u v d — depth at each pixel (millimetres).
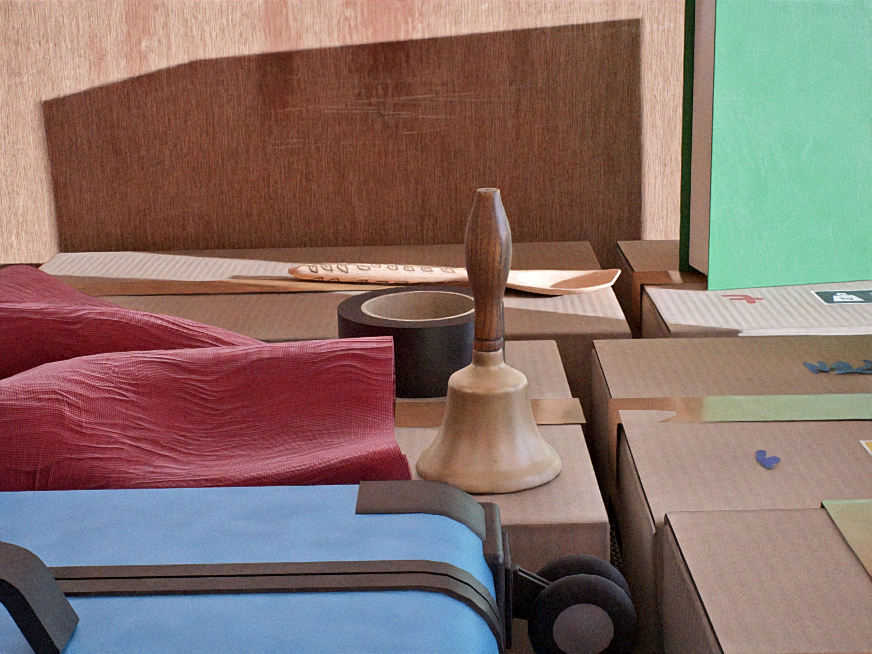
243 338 818
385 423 690
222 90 1353
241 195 1380
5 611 489
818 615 555
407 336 874
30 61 1348
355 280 1190
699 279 1179
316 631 468
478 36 1337
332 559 524
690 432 809
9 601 450
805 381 902
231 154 1370
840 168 1130
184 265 1295
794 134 1115
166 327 794
